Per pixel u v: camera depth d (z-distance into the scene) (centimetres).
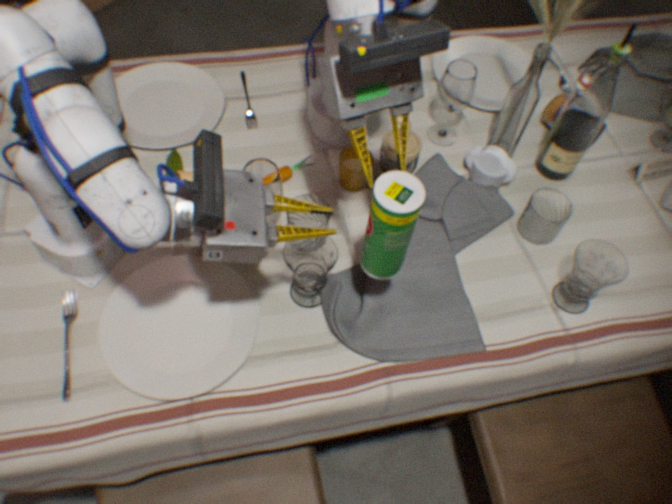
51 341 96.5
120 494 110.4
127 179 61.1
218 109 126.5
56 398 91.3
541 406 125.9
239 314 100.1
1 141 119.7
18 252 105.6
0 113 123.9
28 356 94.8
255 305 100.1
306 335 100.0
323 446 162.9
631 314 106.4
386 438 165.2
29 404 90.5
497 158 114.7
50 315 99.1
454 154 126.1
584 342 102.2
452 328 102.0
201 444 95.1
